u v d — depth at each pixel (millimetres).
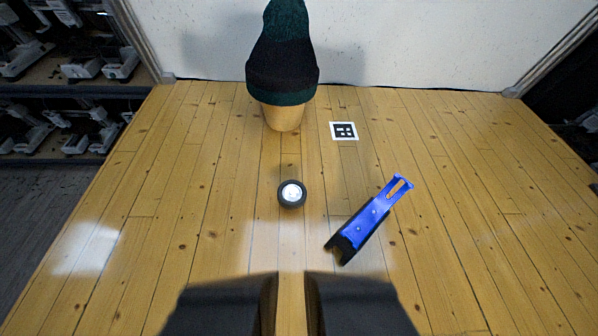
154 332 286
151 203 398
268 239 372
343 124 565
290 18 345
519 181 489
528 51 600
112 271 326
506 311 328
